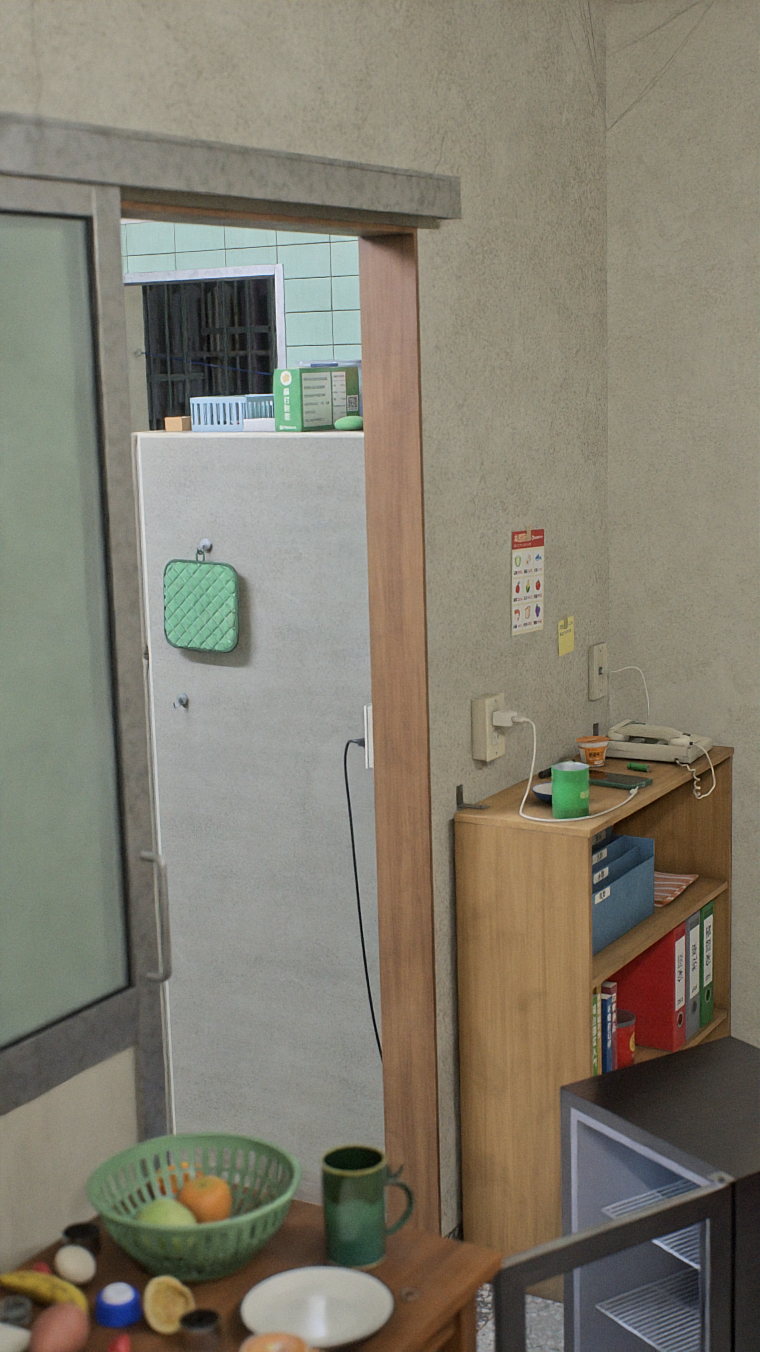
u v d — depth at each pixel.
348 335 4.281
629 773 3.712
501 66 3.441
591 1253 2.526
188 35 2.613
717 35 3.709
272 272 4.357
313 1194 3.859
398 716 3.388
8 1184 2.392
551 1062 3.414
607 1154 3.035
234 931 3.851
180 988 3.956
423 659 3.339
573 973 3.356
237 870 3.819
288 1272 2.166
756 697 3.905
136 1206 2.390
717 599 3.914
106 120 2.472
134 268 4.573
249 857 3.796
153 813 3.924
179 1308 2.098
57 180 2.326
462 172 3.338
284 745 3.700
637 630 4.024
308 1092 3.819
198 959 3.916
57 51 2.378
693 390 3.863
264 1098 3.885
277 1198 2.302
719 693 3.948
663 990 3.775
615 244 3.899
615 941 3.586
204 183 2.566
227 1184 2.357
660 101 3.794
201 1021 3.941
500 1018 3.456
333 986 3.738
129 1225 2.135
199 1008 3.938
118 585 2.485
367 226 3.064
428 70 3.207
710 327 3.820
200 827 3.851
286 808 3.724
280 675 3.676
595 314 3.883
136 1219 2.221
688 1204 2.619
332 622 3.588
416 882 3.430
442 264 3.297
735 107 3.714
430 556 3.332
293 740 3.686
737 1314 2.703
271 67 2.796
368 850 3.635
